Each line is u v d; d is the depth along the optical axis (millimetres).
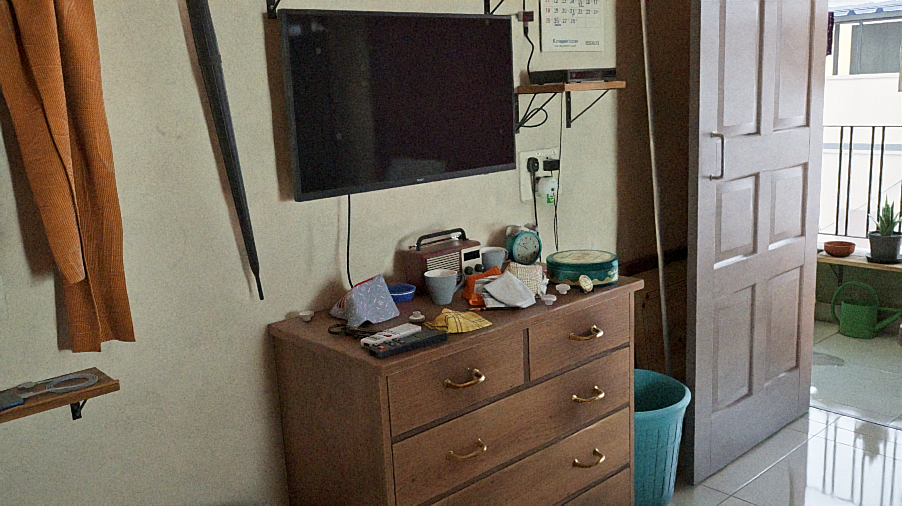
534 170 2423
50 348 1581
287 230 1908
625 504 2243
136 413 1714
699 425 2584
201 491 1839
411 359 1608
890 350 3779
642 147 2830
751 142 2588
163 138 1681
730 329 2655
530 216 2479
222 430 1857
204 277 1780
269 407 1934
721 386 2661
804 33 2751
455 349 1687
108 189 1552
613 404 2145
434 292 1960
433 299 1975
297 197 1827
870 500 2486
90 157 1530
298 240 1931
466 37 2108
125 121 1624
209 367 1815
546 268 2153
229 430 1869
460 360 1737
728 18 2413
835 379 3462
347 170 1906
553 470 2004
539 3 2385
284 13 1746
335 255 2009
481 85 2165
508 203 2406
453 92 2101
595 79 2300
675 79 2916
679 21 2889
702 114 2371
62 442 1618
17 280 1526
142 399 1719
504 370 1836
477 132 2176
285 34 1754
